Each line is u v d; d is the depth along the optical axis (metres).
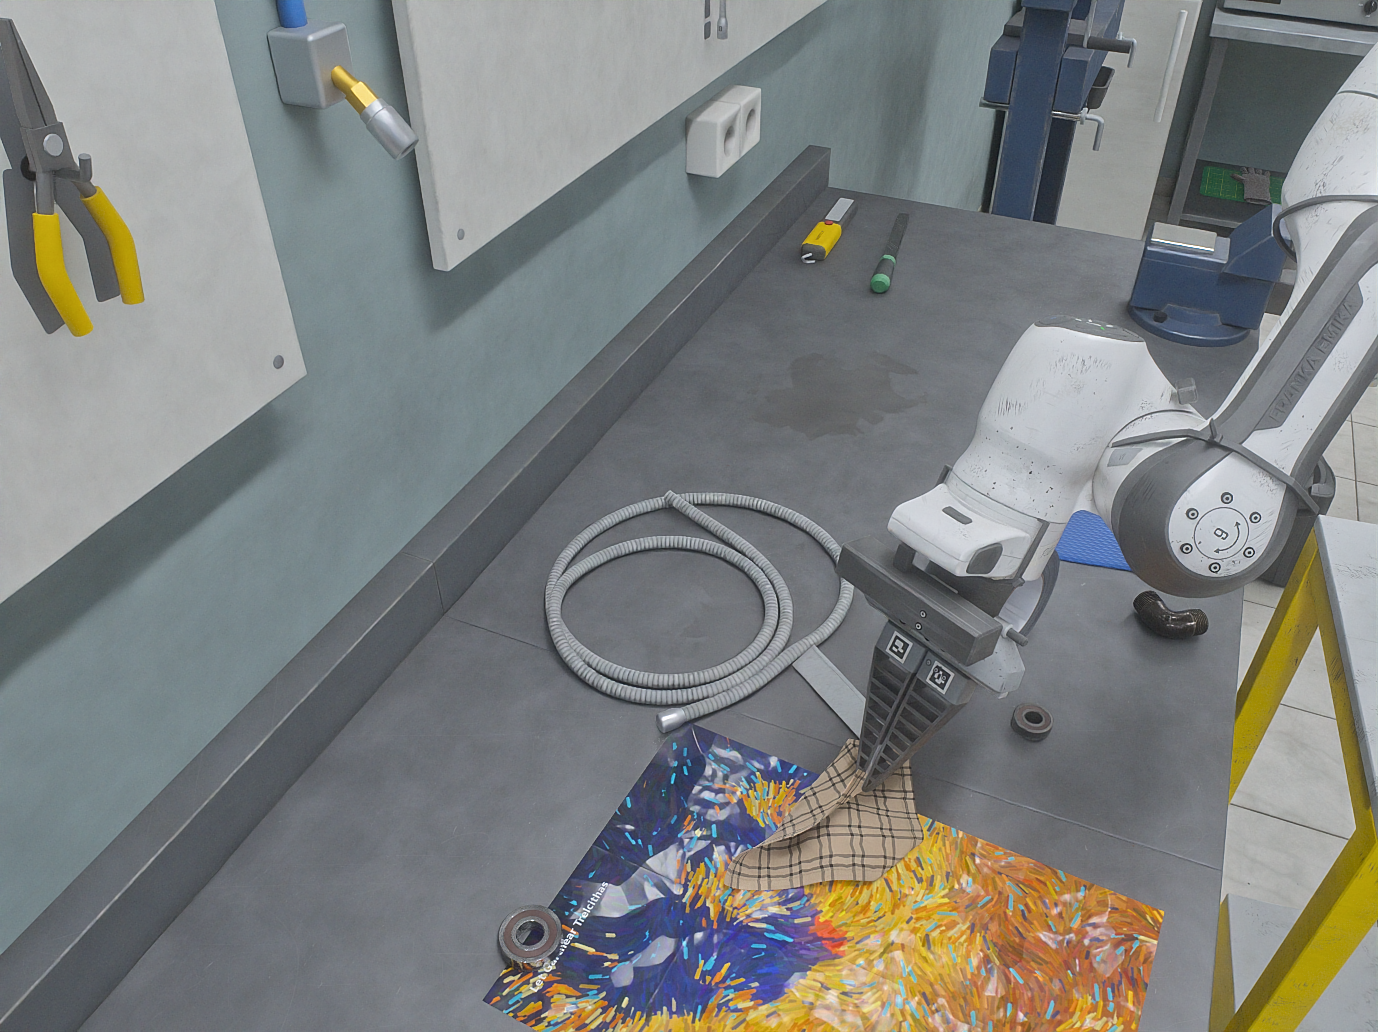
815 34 1.775
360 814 0.890
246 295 0.728
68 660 0.710
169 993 0.767
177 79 0.631
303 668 0.922
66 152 0.552
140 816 0.803
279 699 0.895
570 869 0.850
